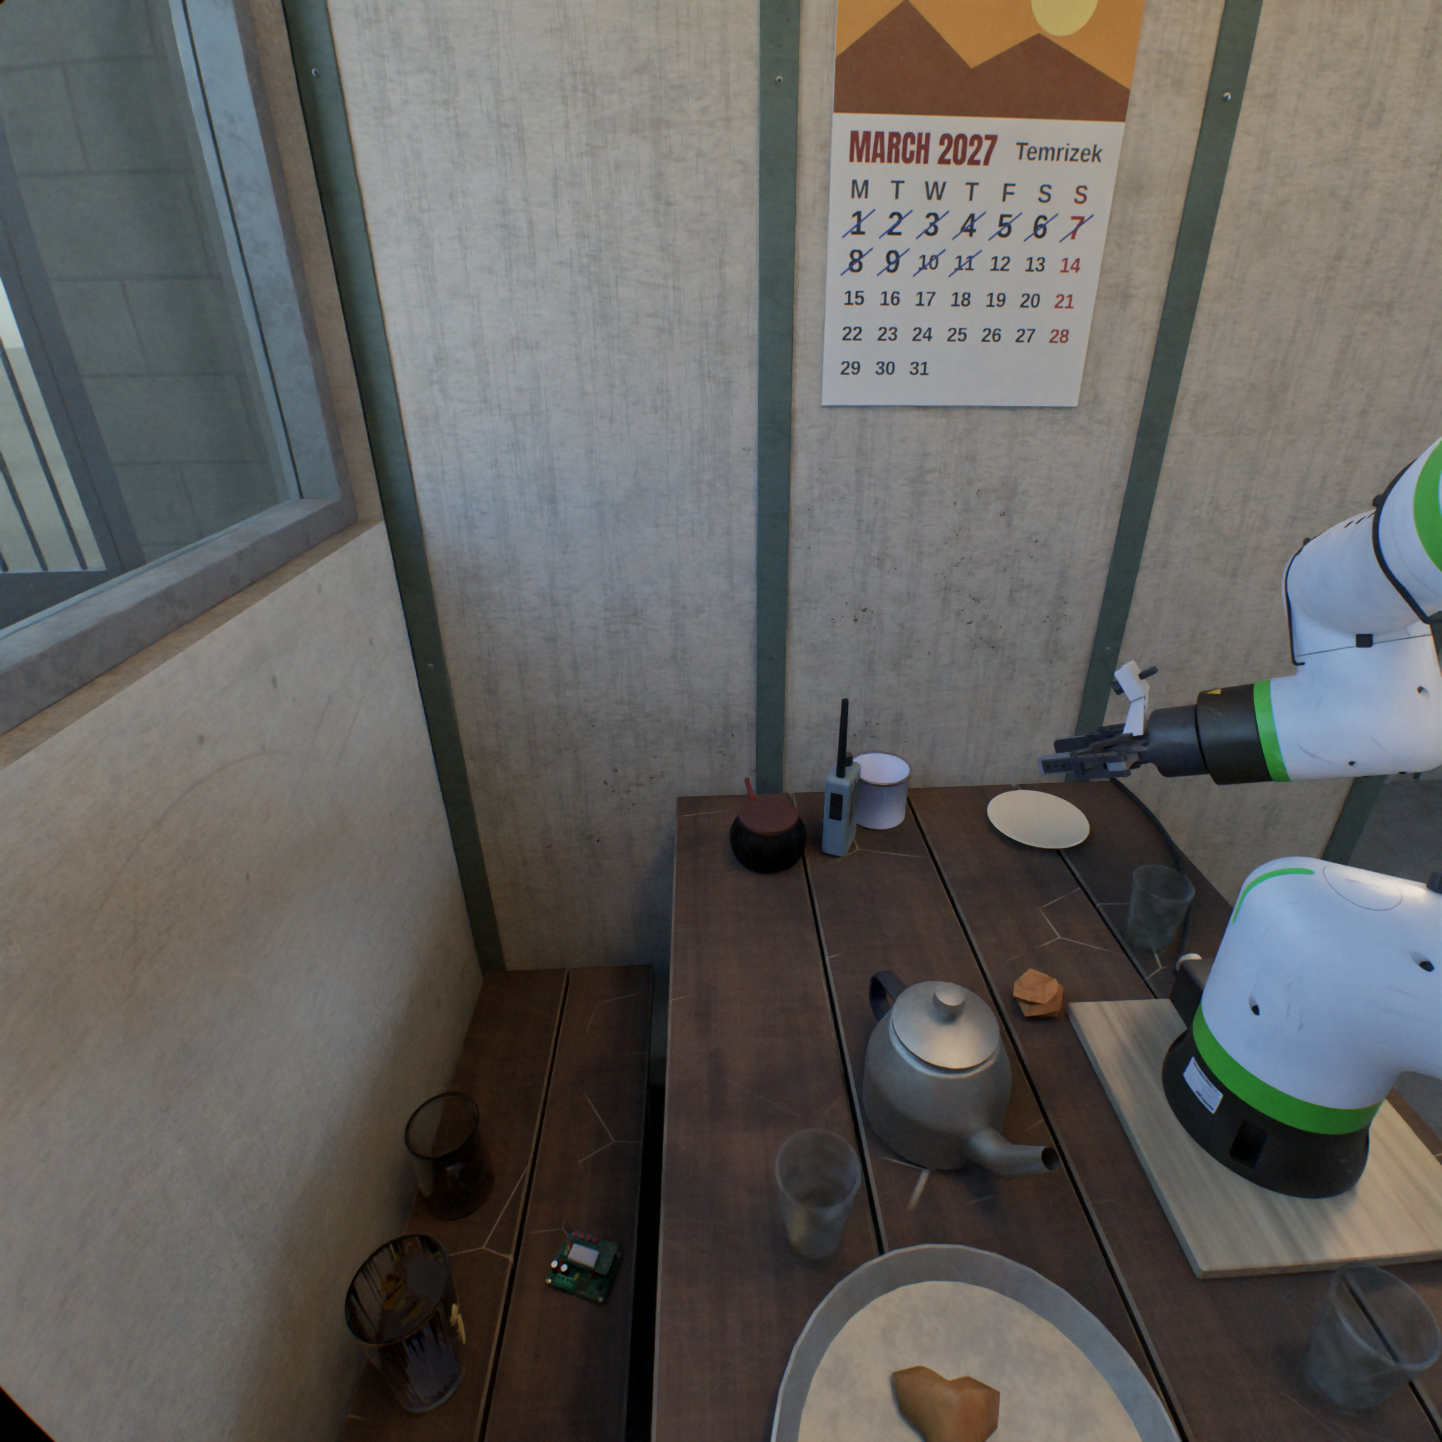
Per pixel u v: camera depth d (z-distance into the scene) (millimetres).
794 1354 493
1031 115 795
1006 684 1103
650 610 1015
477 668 1034
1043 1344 513
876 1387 492
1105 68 780
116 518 1958
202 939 576
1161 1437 459
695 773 1133
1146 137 814
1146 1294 543
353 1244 797
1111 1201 601
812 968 822
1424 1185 596
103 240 1681
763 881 949
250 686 647
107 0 1491
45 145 1593
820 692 1088
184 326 1769
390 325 844
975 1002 640
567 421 903
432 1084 1037
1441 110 818
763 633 1035
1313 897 542
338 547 819
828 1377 497
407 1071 954
